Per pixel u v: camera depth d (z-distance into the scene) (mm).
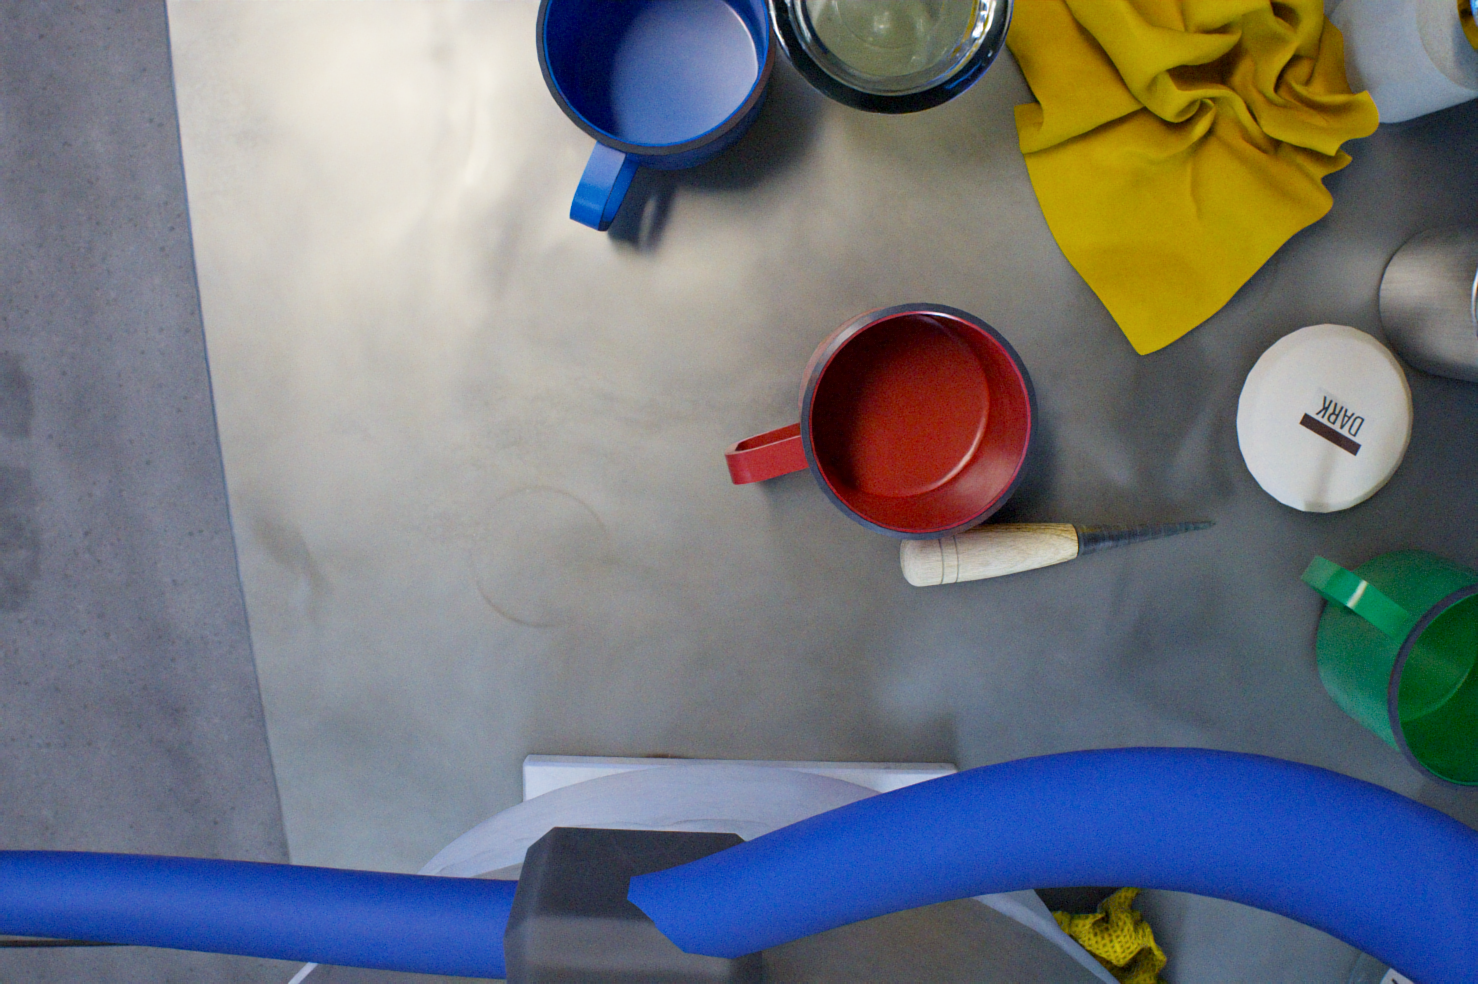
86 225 1436
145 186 1430
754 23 531
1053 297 554
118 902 64
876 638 573
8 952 1549
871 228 552
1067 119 518
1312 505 547
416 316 561
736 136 520
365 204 555
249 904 63
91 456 1468
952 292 554
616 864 62
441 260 557
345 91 550
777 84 546
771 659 575
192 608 1487
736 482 503
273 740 585
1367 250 548
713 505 567
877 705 576
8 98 1420
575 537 570
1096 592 568
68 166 1429
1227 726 574
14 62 1415
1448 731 545
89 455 1468
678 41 540
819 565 570
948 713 576
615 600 573
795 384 560
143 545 1479
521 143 551
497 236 556
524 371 562
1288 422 536
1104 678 573
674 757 581
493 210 554
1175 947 588
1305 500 545
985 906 82
